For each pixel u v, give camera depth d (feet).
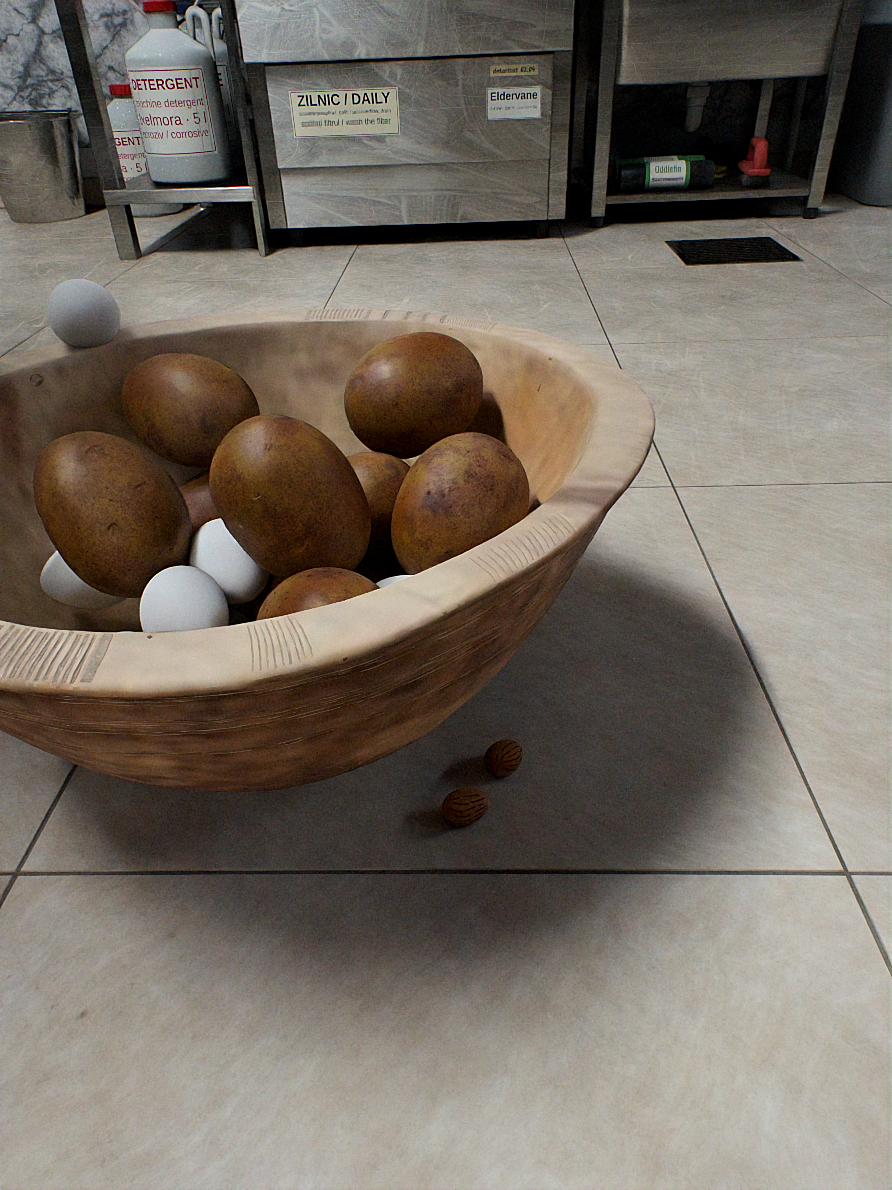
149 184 5.322
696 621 1.918
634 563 2.135
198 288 4.719
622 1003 1.177
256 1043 1.149
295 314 1.951
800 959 1.223
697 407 2.993
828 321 3.770
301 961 1.247
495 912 1.304
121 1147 1.050
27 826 1.484
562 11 4.633
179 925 1.306
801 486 2.456
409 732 1.226
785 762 1.544
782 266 4.636
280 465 1.294
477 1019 1.165
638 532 2.266
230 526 1.358
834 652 1.808
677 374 3.283
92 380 1.776
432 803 1.491
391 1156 1.029
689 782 1.511
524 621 1.169
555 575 1.154
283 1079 1.109
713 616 1.931
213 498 1.352
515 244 5.395
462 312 4.128
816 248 4.954
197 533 1.473
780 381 3.175
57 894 1.364
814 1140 1.029
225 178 5.325
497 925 1.285
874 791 1.481
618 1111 1.062
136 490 1.369
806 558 2.127
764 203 6.224
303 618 0.930
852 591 1.998
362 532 1.399
